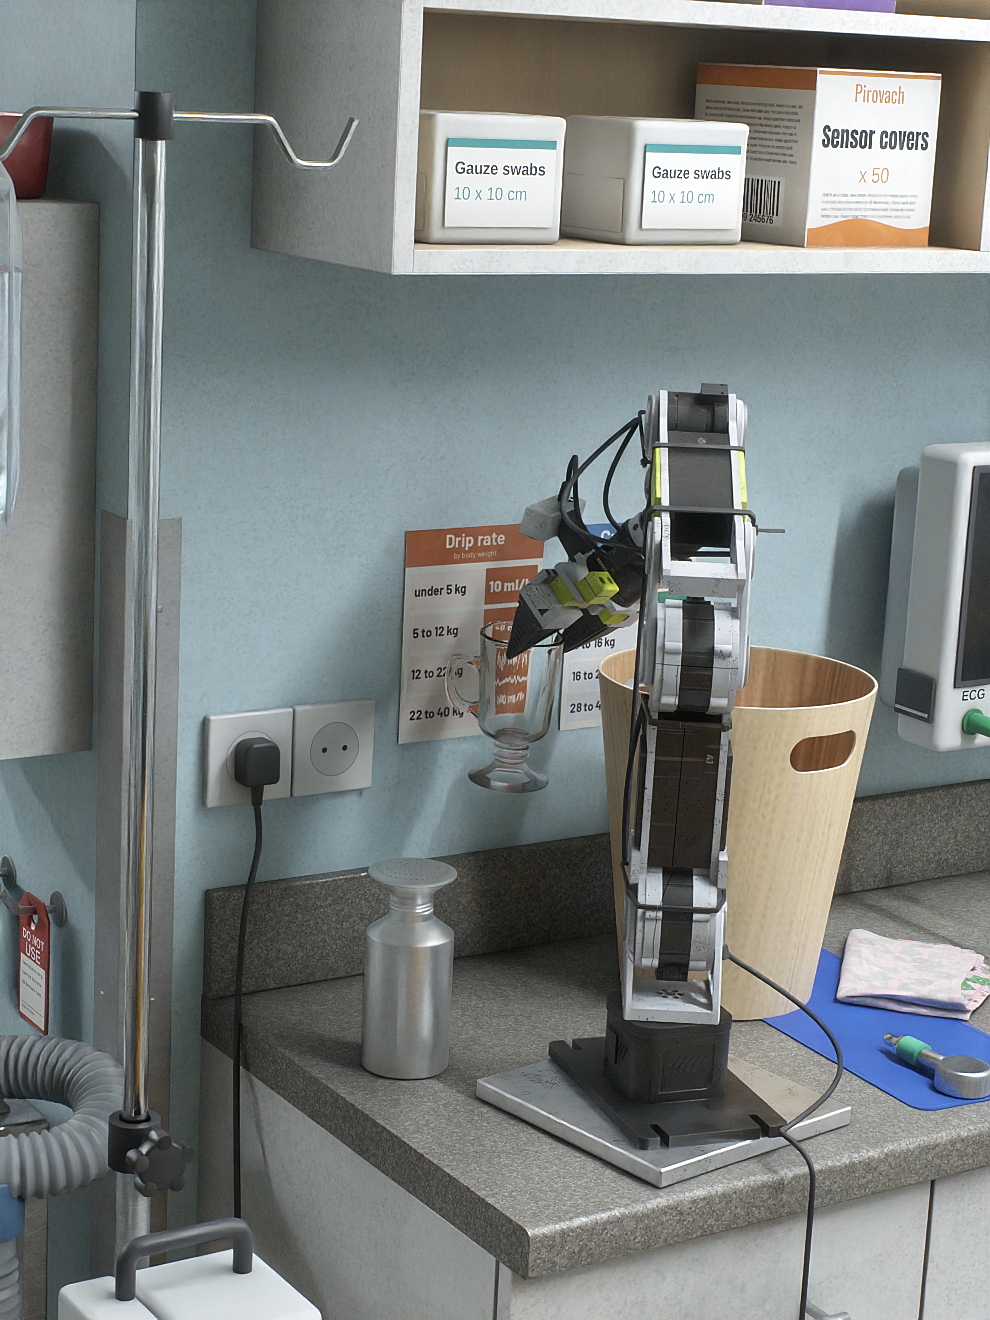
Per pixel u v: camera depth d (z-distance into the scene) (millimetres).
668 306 2470
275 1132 2252
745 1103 2100
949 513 2516
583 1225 1937
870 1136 2113
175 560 2245
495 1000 2376
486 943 2494
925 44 2385
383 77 2011
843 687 2434
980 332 2690
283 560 2305
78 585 2276
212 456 2245
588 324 2426
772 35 2460
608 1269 1992
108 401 2228
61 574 2265
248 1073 2287
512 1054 2249
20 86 2335
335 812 2391
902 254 2298
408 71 1995
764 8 2166
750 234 2336
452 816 2463
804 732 2266
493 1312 1966
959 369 2685
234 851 2342
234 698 2308
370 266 2052
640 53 2384
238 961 2294
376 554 2355
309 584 2325
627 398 2468
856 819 2718
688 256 2174
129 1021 1830
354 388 2306
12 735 2273
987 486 2511
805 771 2471
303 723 2338
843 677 2435
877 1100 2188
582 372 2434
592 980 2440
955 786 2793
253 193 2208
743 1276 2071
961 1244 2200
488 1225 1960
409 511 2364
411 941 2157
